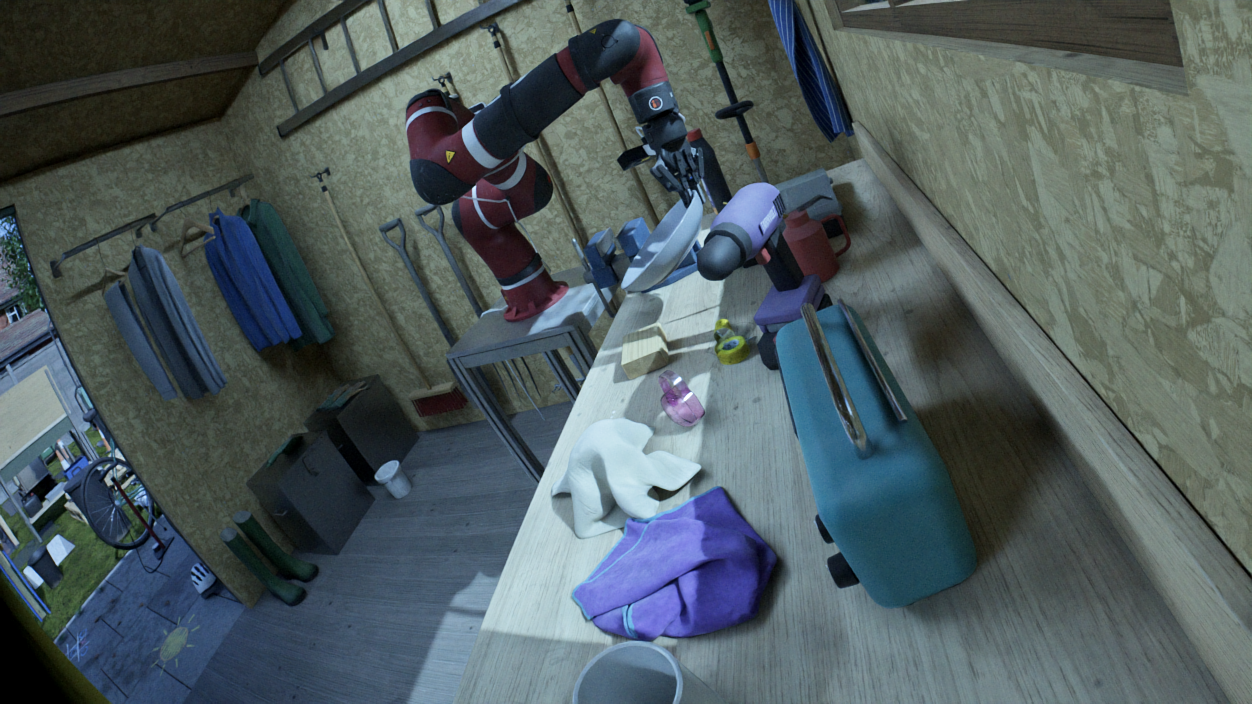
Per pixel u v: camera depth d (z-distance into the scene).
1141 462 0.283
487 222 1.227
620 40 0.856
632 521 0.475
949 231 0.709
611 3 2.121
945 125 0.578
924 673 0.265
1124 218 0.259
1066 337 0.404
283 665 0.745
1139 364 0.282
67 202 0.871
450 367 2.233
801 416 0.385
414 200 2.174
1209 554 0.200
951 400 0.546
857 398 0.381
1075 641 0.249
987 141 0.453
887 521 0.289
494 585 1.289
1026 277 0.467
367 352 2.280
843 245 1.028
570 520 0.507
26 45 0.526
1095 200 0.287
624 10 2.132
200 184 1.732
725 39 2.191
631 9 2.134
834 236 1.079
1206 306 0.201
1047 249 0.391
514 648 0.328
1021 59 0.336
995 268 0.570
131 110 1.251
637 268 1.014
